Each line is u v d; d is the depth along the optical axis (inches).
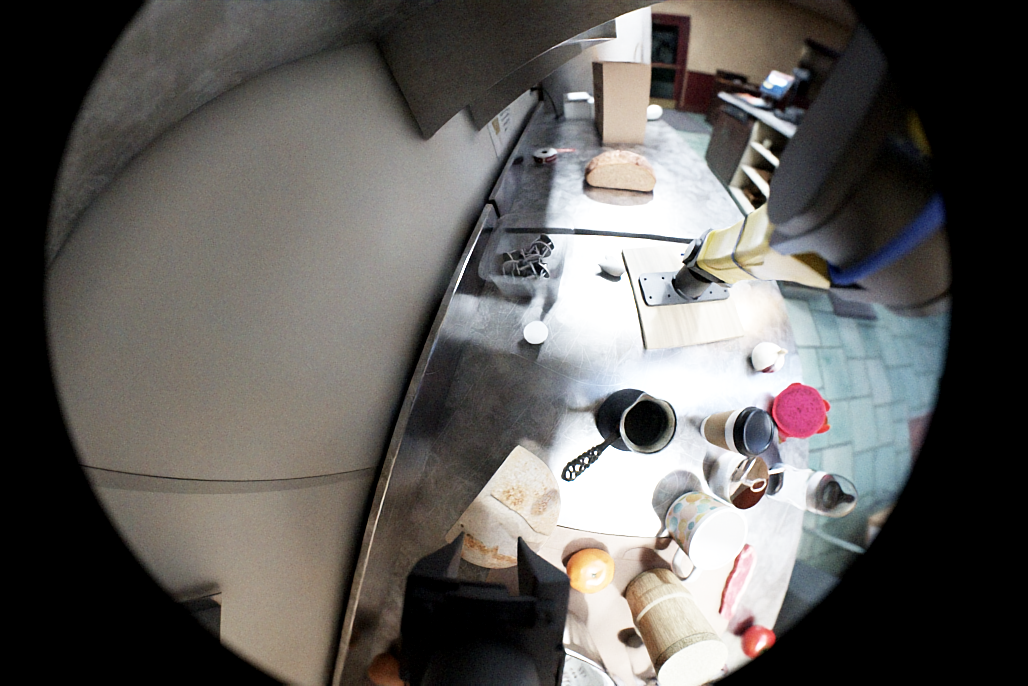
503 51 5.61
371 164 7.98
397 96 8.05
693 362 9.80
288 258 5.32
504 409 12.18
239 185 3.23
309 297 6.23
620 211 18.43
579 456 6.36
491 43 5.36
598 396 10.98
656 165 21.18
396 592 4.69
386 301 10.11
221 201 2.82
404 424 9.51
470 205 17.36
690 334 10.45
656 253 14.39
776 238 2.03
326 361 6.88
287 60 2.60
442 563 2.40
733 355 8.74
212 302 2.90
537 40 4.93
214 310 2.95
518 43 5.20
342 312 7.69
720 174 53.35
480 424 11.98
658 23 58.33
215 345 2.90
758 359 7.04
